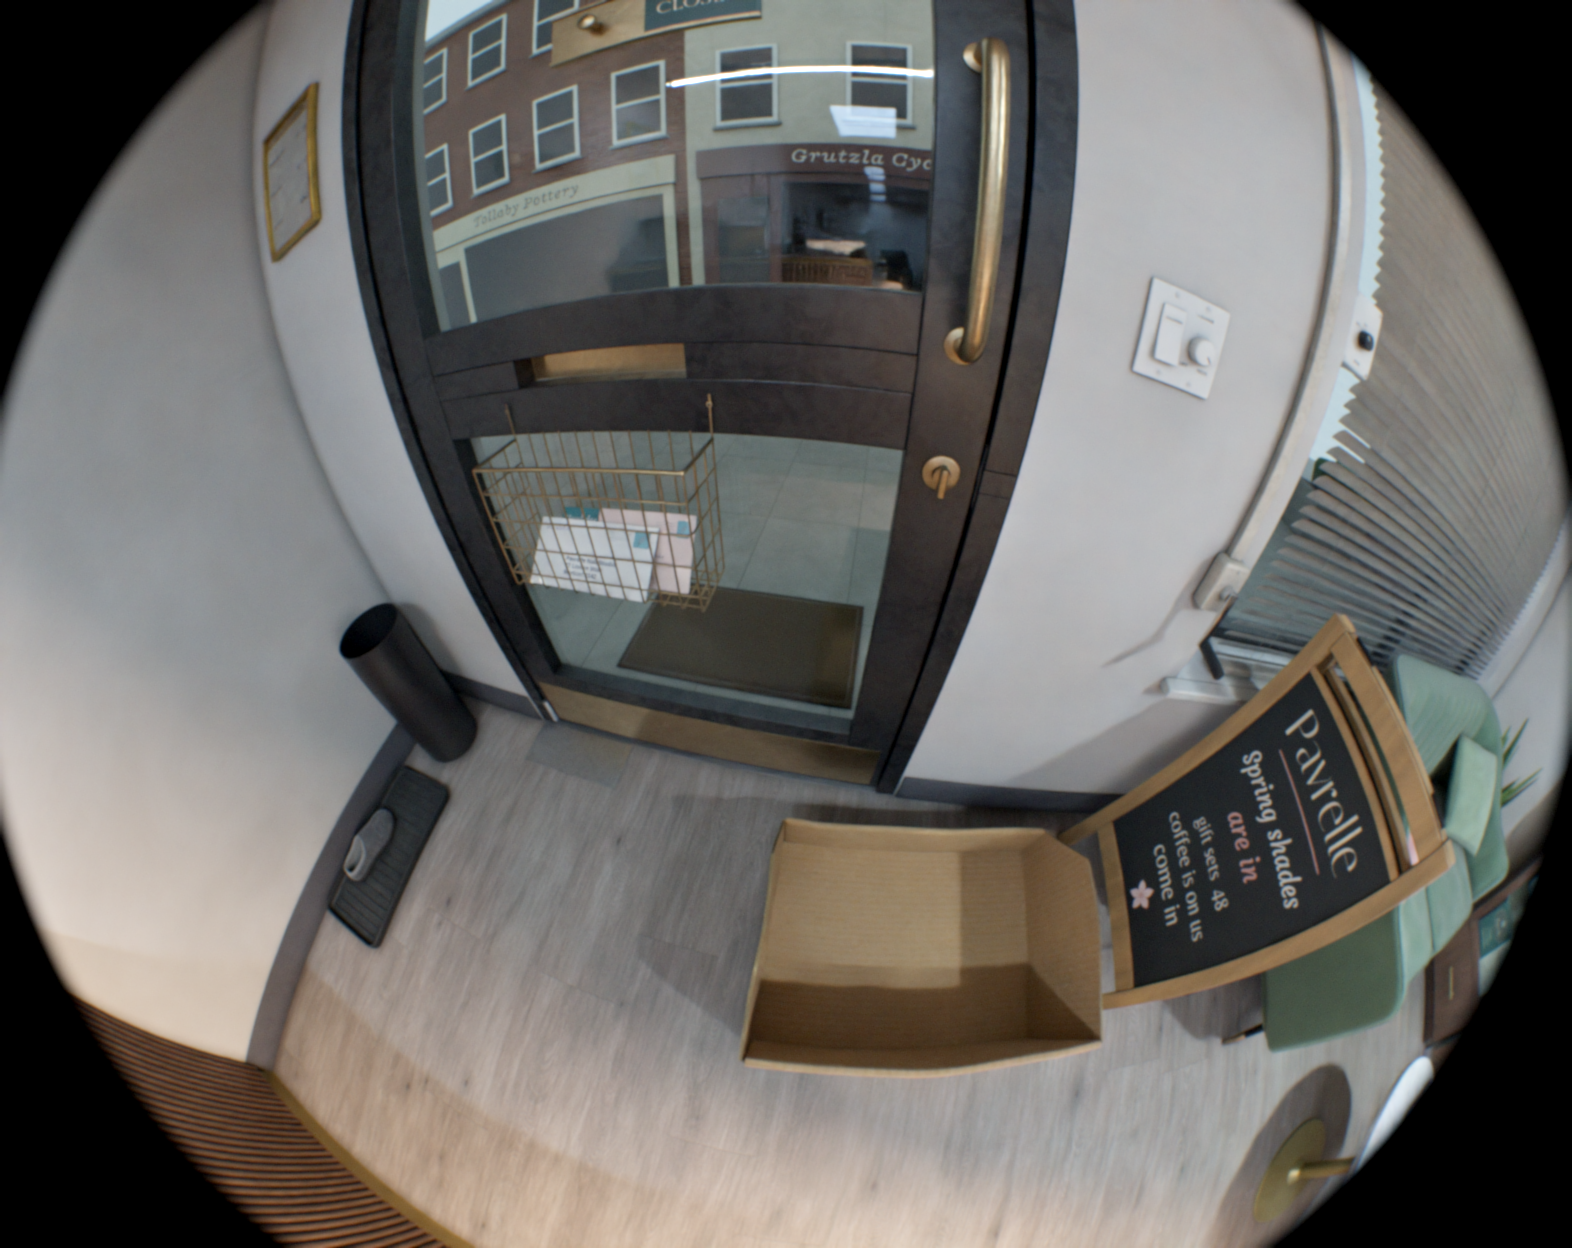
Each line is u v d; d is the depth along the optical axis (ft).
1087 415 1.384
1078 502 1.632
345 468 2.364
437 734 3.454
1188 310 0.954
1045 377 1.344
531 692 3.809
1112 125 0.615
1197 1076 1.274
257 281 1.179
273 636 2.153
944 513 1.866
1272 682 1.639
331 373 1.800
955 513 1.852
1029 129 0.781
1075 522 1.695
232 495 1.620
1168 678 2.104
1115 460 1.461
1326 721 1.199
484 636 3.357
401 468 2.268
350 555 2.877
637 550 2.165
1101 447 1.447
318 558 2.540
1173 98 0.410
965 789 3.325
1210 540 1.517
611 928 2.796
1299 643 2.113
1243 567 1.444
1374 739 1.158
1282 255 0.603
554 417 1.911
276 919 1.734
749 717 3.275
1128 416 1.327
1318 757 1.194
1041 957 2.325
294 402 1.961
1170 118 0.482
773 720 3.252
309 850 2.319
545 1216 0.902
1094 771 2.896
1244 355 0.959
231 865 1.452
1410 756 0.584
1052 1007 1.935
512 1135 1.412
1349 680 1.086
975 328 1.139
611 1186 1.256
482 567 2.788
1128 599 1.866
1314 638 1.375
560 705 3.874
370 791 3.149
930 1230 0.951
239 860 1.547
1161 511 1.526
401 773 3.524
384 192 1.043
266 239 1.007
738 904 2.992
